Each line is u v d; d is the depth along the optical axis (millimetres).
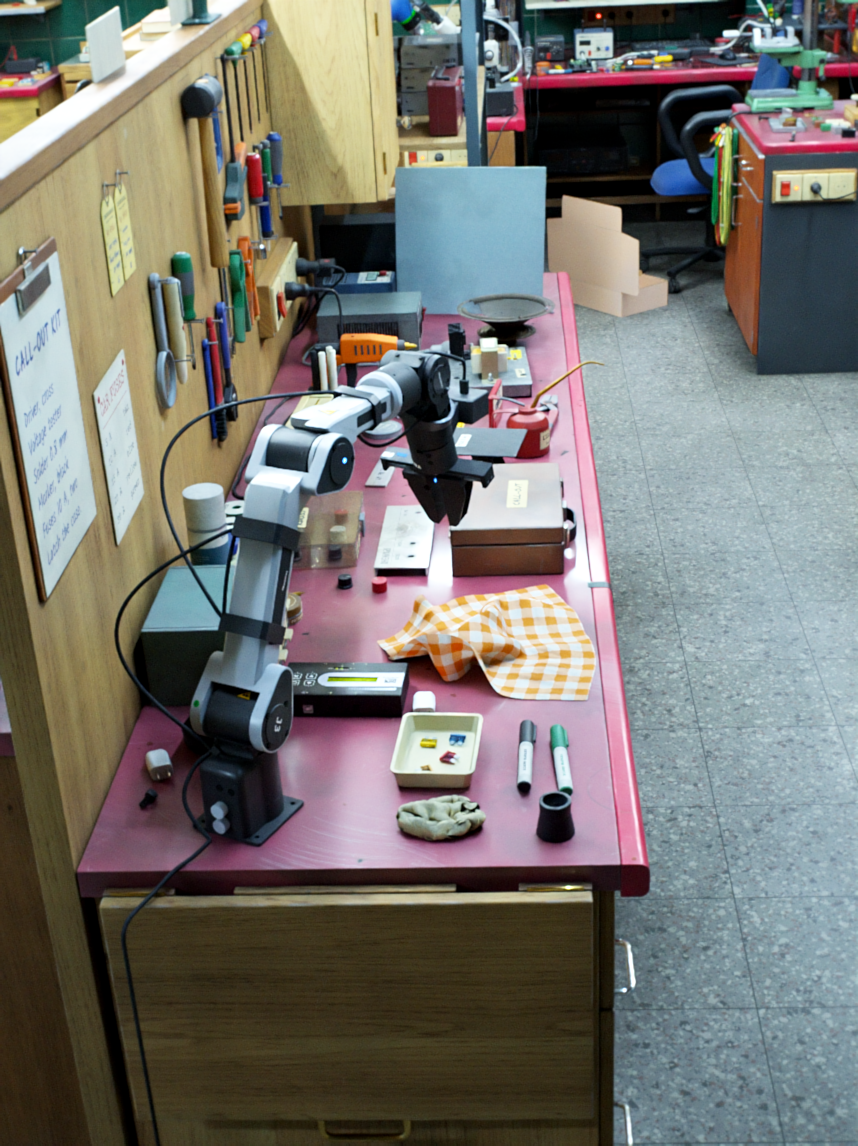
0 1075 2202
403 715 1912
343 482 1705
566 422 2791
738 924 2849
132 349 1964
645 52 7201
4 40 7810
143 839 1704
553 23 7662
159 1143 1732
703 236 7339
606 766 1789
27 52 7832
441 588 2219
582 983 1651
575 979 1649
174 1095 1745
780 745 3379
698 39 7396
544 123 7876
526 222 3308
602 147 7557
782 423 5107
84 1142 2250
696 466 4813
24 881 2051
